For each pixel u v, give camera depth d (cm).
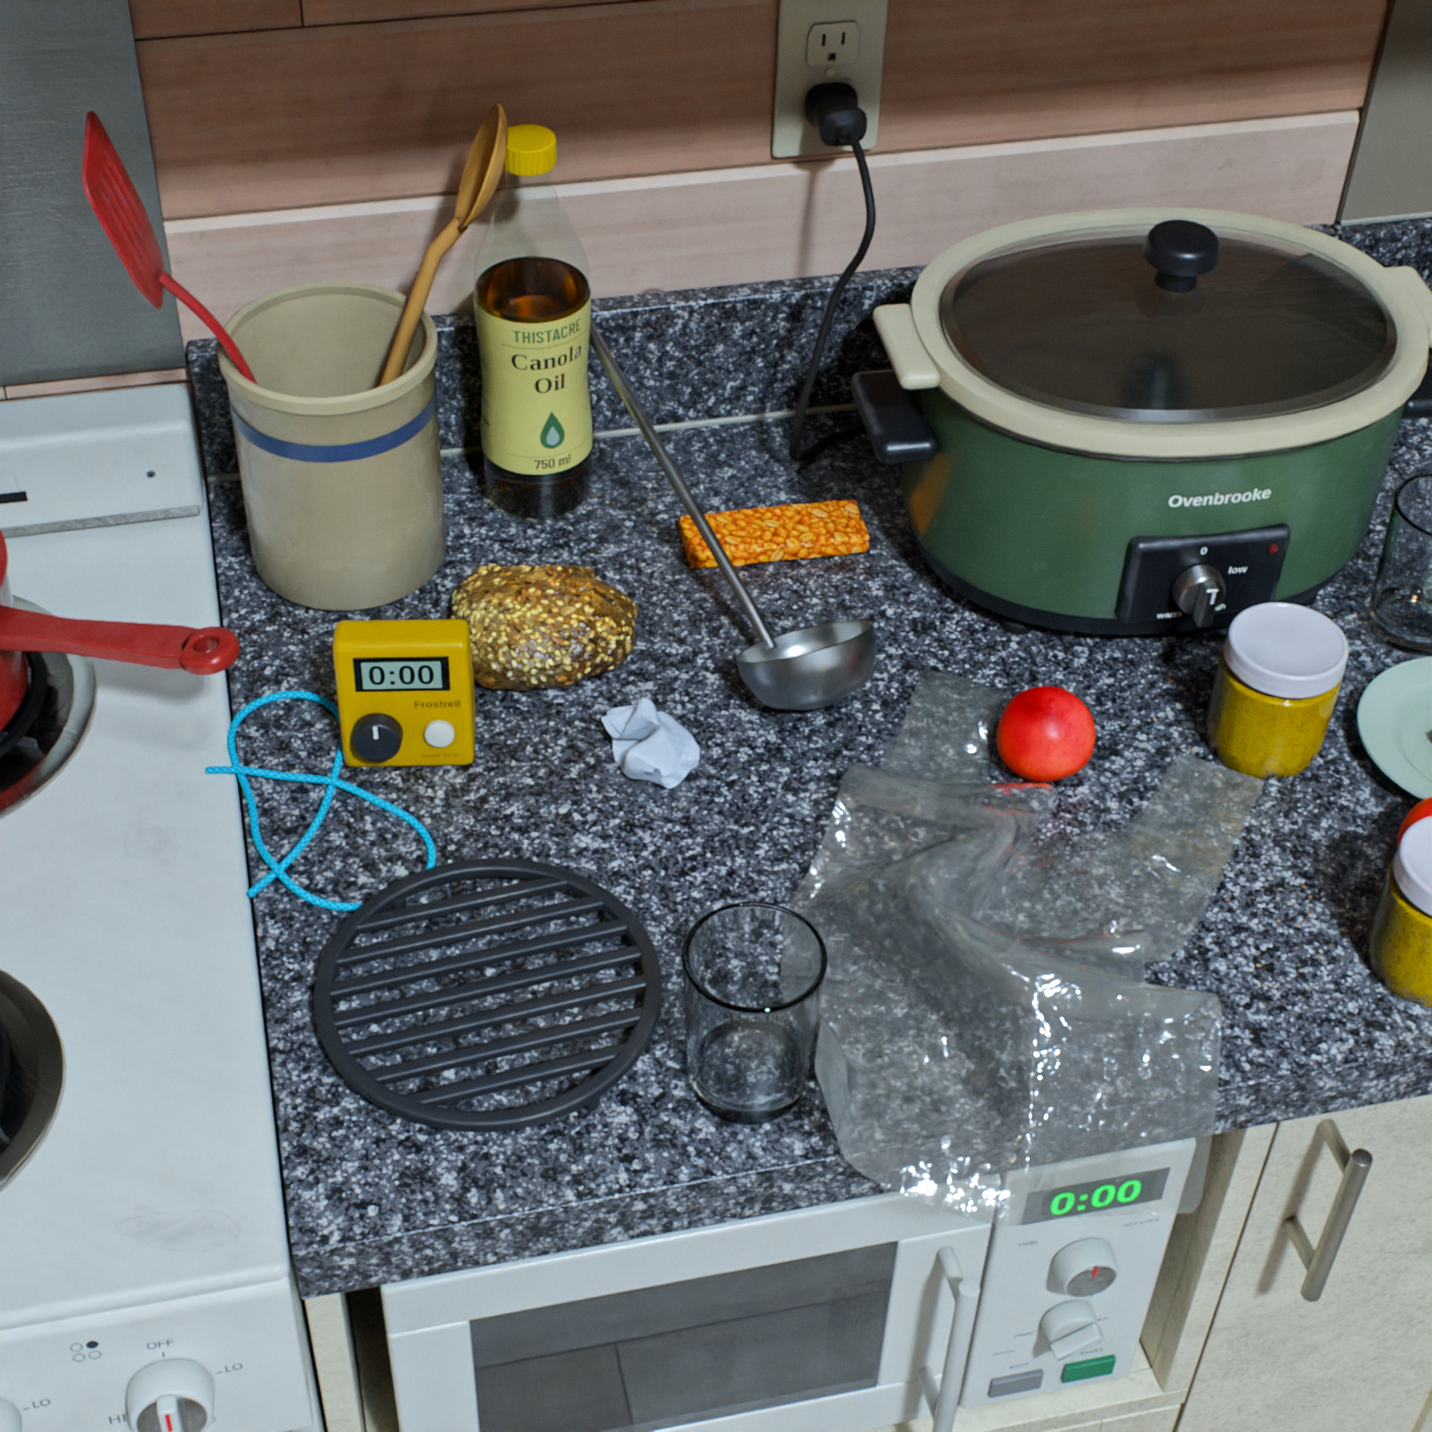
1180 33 145.3
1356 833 128.0
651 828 126.7
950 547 137.5
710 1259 122.3
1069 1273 129.0
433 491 138.3
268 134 135.6
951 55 142.6
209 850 124.3
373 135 137.2
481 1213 107.6
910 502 141.0
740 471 151.5
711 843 126.0
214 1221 106.7
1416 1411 156.1
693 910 122.3
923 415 135.7
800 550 143.9
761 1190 111.0
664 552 144.9
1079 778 130.6
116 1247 105.5
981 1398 140.2
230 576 141.9
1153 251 131.1
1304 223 158.1
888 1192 113.7
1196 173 153.1
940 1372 136.8
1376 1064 116.1
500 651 133.1
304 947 119.6
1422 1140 131.1
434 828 126.3
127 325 141.7
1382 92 151.2
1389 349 133.1
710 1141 111.1
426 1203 108.0
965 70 143.6
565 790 128.8
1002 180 149.9
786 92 141.0
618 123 140.5
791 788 129.4
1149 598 133.8
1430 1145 131.7
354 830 126.0
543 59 136.4
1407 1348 149.1
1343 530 136.5
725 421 155.2
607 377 150.9
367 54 133.6
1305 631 128.4
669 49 137.9
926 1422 141.8
